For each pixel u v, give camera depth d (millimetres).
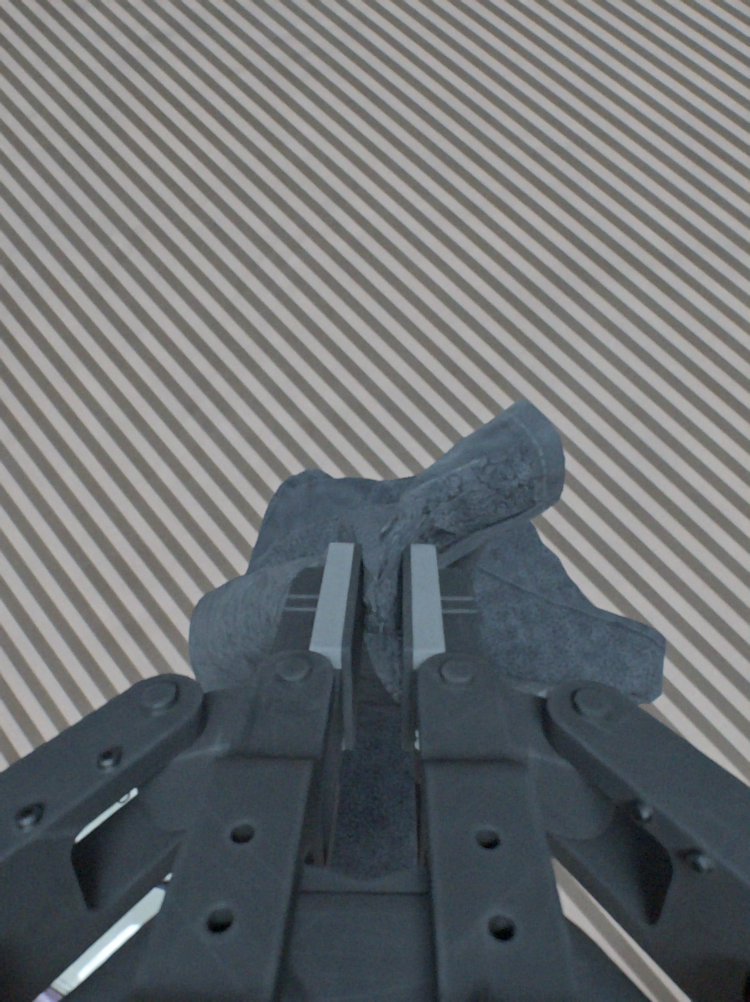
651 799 77
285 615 118
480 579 361
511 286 443
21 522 414
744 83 481
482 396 421
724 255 441
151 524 409
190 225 471
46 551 407
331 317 443
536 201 461
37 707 381
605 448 407
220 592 282
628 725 87
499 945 58
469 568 224
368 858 330
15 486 421
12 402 438
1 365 447
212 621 271
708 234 446
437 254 453
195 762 90
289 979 61
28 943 76
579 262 445
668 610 377
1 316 458
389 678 137
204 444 422
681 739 85
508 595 363
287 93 501
